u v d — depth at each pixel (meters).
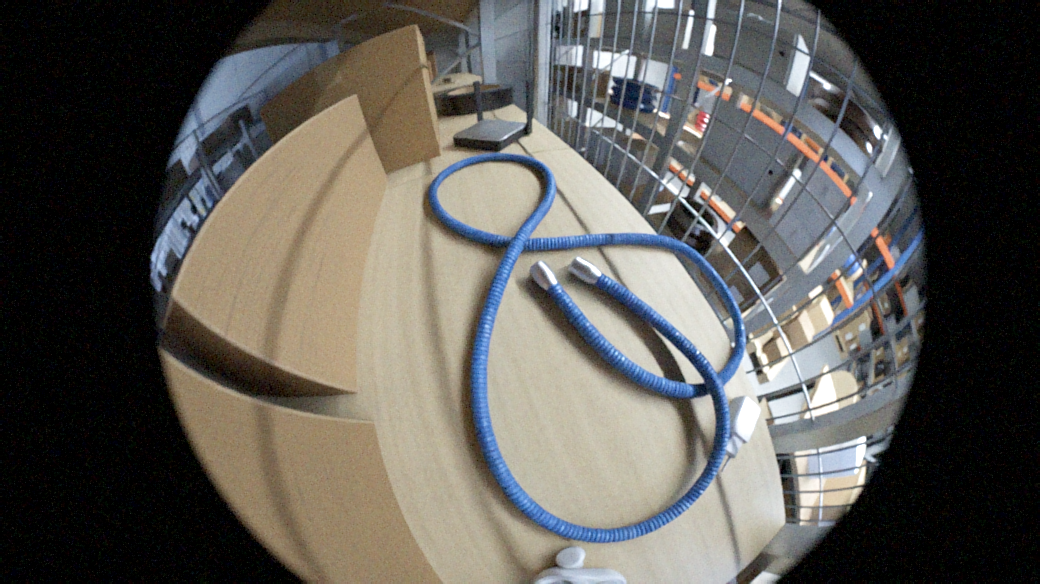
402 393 0.164
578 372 0.184
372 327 0.198
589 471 0.133
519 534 0.096
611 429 0.154
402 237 0.272
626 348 0.195
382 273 0.238
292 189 0.107
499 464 0.127
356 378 0.162
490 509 0.111
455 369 0.182
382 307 0.212
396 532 0.068
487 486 0.124
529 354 0.193
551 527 0.094
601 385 0.177
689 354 0.168
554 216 0.294
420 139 0.361
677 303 0.222
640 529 0.086
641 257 0.258
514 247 0.225
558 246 0.251
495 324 0.208
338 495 0.052
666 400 0.165
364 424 0.126
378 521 0.063
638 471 0.129
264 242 0.076
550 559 0.079
